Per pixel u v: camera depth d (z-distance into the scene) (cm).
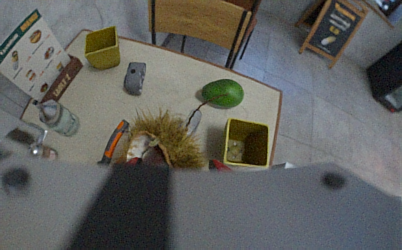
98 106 37.6
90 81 39.6
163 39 128.5
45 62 29.1
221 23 59.1
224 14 55.6
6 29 20.2
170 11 57.9
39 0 25.6
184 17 60.1
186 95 41.9
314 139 129.4
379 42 143.0
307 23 170.8
